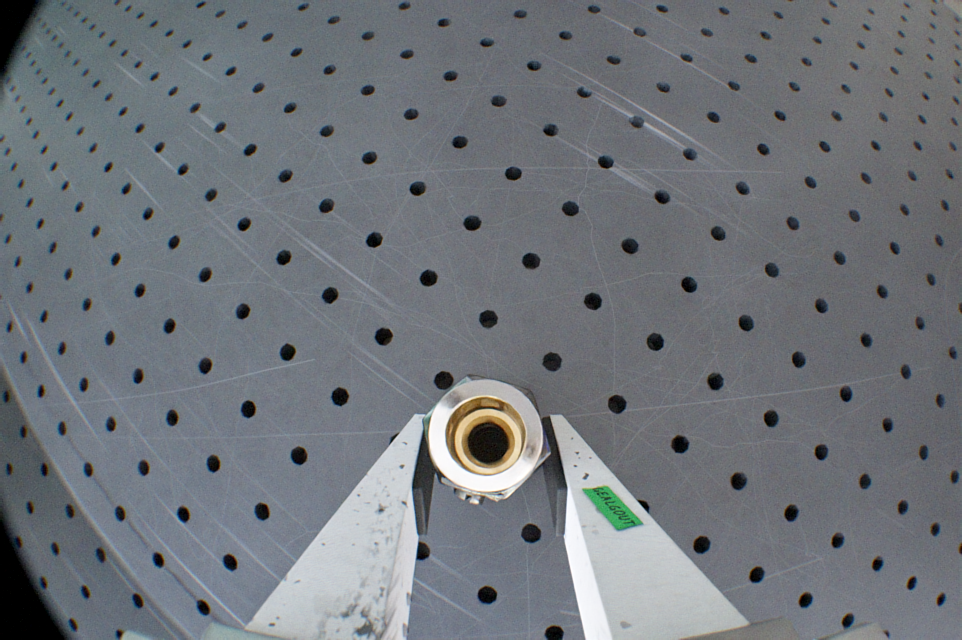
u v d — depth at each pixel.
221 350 0.166
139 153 0.188
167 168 0.187
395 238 0.185
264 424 0.160
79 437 0.146
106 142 0.189
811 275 0.196
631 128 0.209
